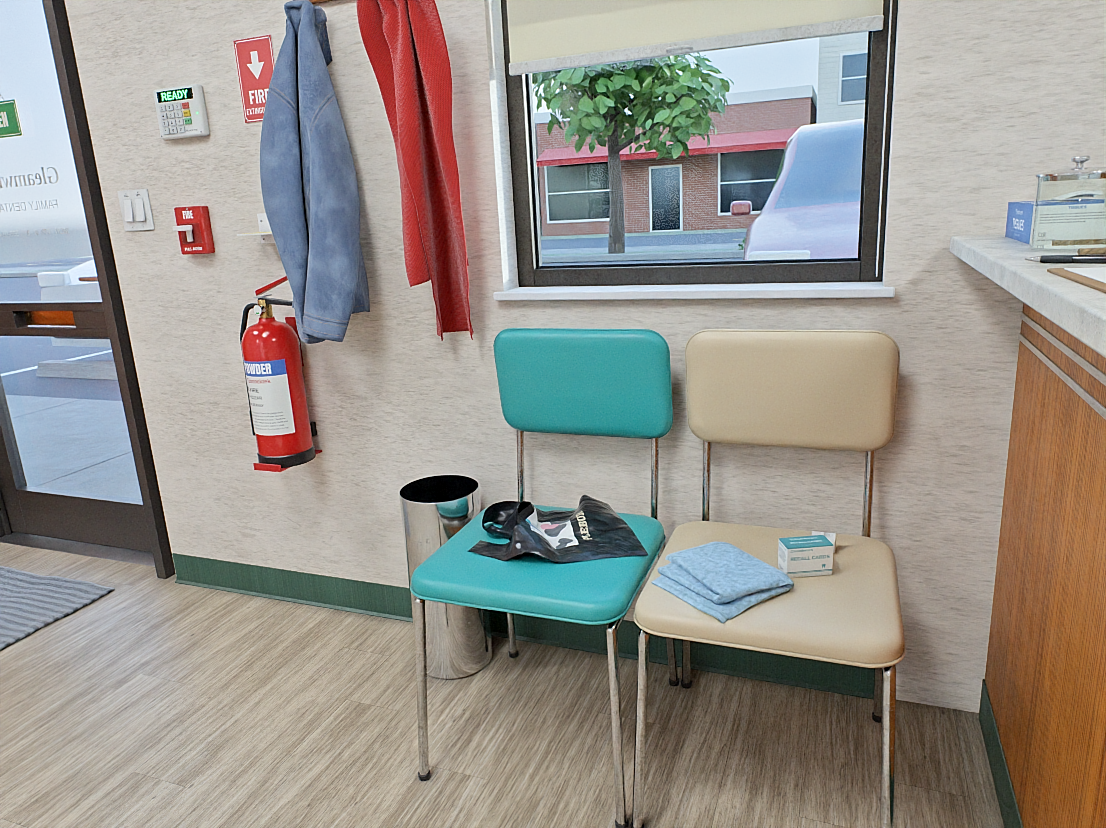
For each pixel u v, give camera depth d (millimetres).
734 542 1555
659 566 1486
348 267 1841
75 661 2127
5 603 2468
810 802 1493
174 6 2005
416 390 2038
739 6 1585
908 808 1466
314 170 1792
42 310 2659
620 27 1679
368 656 2071
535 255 1933
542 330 1770
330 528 2271
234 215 2107
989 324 1513
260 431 2049
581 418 1800
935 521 1645
